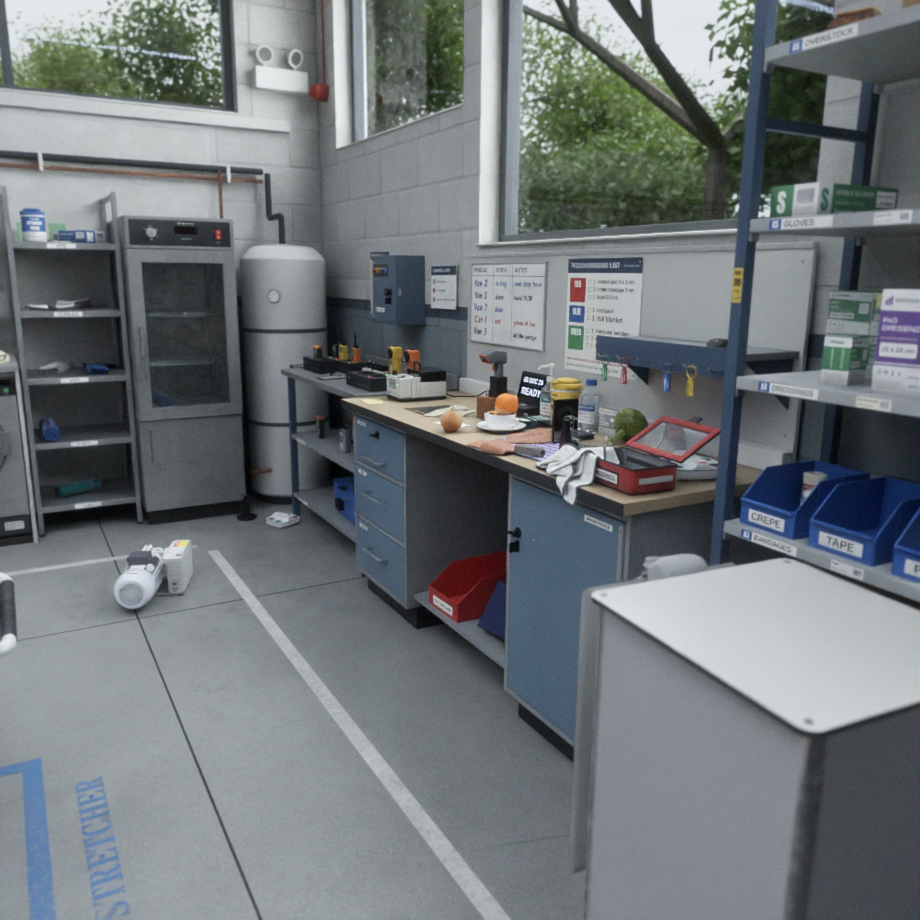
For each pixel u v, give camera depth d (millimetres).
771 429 2222
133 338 4193
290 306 4638
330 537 4312
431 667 2893
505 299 3310
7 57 4290
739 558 2147
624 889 1313
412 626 3229
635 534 1942
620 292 2699
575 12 10716
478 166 3471
